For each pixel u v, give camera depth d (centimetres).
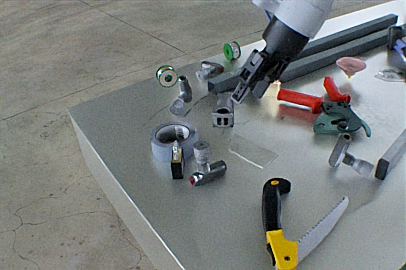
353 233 63.8
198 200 74.2
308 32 57.2
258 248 63.2
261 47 139.1
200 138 92.0
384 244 60.9
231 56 127.5
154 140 84.8
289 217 68.5
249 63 58.5
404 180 73.7
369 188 72.8
